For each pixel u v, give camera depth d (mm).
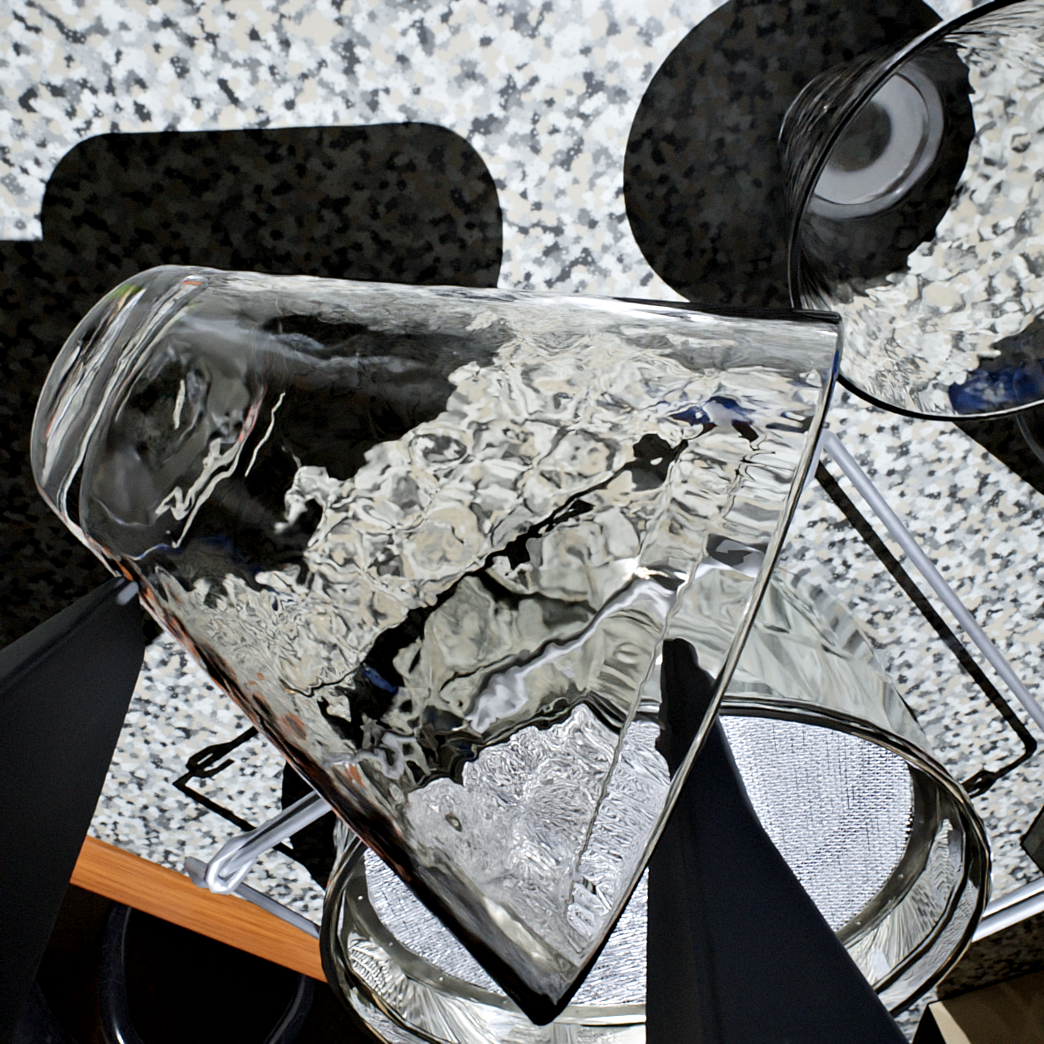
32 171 262
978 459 332
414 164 267
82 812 107
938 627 374
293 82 254
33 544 328
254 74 252
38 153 260
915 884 370
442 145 265
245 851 319
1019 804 436
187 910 436
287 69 252
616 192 275
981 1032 505
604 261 286
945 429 325
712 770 83
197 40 247
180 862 423
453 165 268
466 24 249
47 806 101
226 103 256
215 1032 2047
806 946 66
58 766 102
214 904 435
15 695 94
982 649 318
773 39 255
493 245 281
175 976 2073
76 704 104
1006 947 499
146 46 247
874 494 282
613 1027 411
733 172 274
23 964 99
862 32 256
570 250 283
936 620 372
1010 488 340
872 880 379
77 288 281
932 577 300
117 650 112
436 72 255
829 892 385
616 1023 412
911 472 334
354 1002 343
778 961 65
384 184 270
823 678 299
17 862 97
